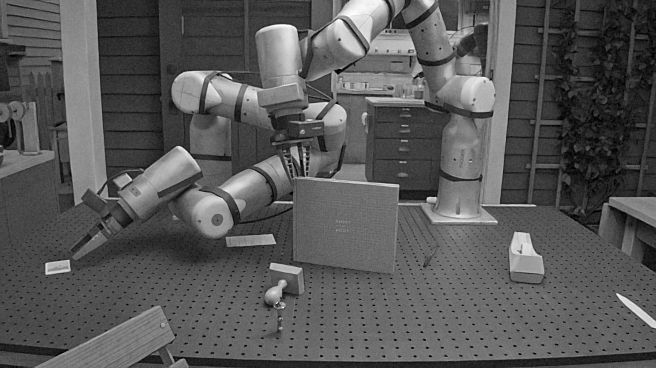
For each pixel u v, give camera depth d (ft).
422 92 15.327
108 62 8.446
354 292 3.296
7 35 14.676
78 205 5.112
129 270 3.527
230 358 2.492
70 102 6.859
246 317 2.923
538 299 3.198
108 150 8.798
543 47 8.470
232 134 8.242
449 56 4.630
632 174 9.167
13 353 2.523
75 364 1.826
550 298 3.210
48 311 2.855
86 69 6.765
